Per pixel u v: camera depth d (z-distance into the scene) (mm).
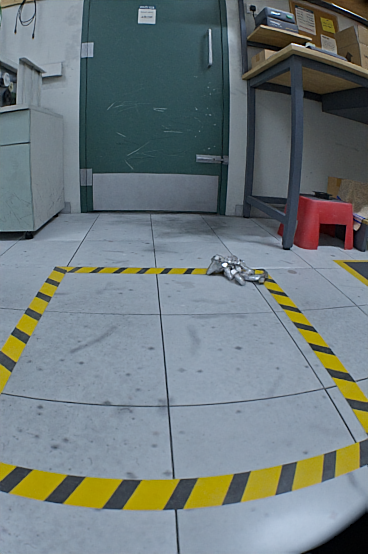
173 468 337
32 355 567
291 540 197
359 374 466
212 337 639
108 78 1531
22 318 696
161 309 758
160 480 316
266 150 1661
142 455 359
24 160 1151
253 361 552
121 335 649
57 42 1439
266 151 1664
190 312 743
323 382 467
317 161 1666
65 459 344
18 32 1398
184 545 219
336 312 705
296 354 559
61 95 1566
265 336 631
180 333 657
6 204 1216
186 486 305
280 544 196
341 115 1442
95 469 332
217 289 862
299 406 421
